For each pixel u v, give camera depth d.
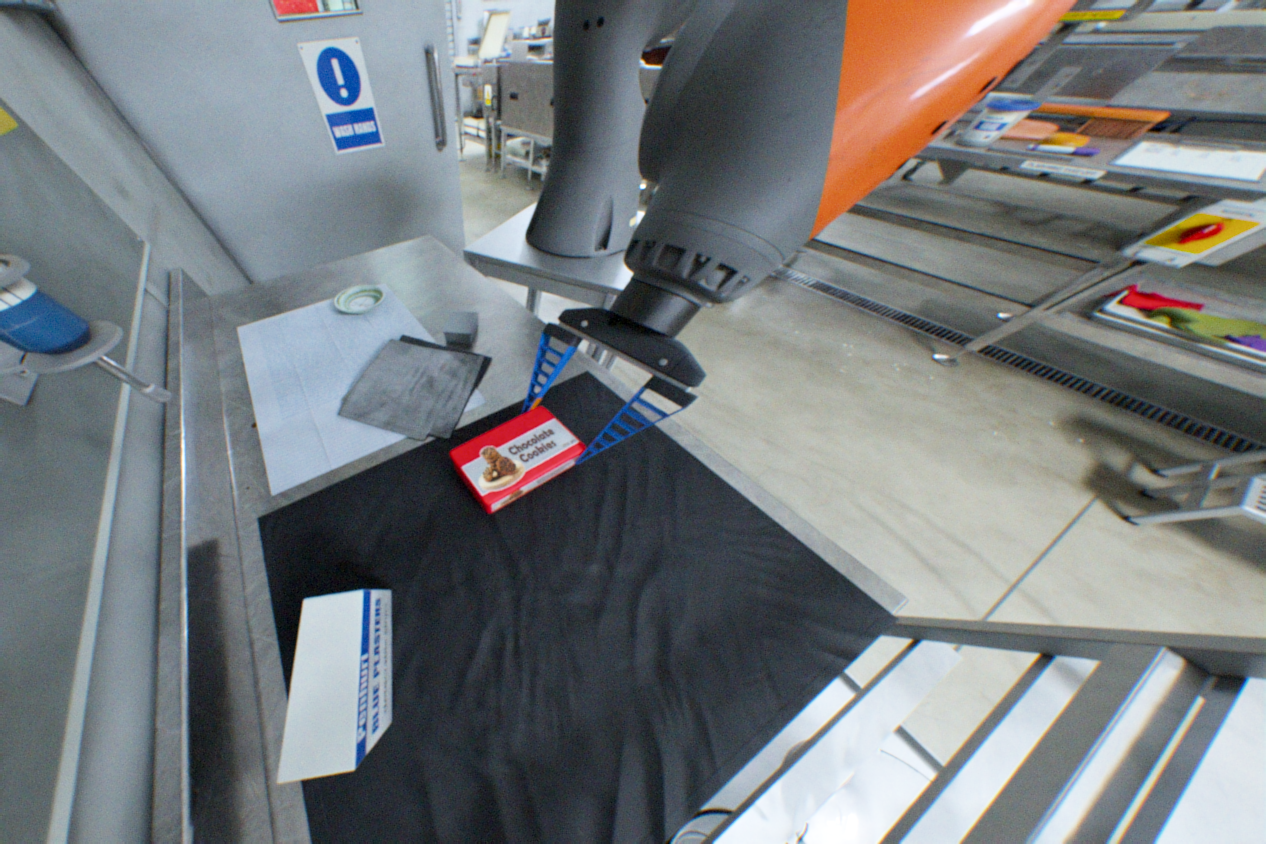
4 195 0.294
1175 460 1.144
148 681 0.207
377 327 0.541
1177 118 2.867
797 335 1.670
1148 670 0.263
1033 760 0.250
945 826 0.270
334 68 0.914
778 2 0.148
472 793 0.211
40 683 0.151
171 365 0.407
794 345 1.626
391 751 0.225
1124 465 1.144
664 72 0.186
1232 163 0.766
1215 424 1.220
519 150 3.272
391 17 0.883
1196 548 0.974
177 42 0.780
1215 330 1.068
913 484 1.149
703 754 0.215
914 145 0.156
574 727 0.227
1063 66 0.993
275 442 0.402
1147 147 0.859
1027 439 1.229
